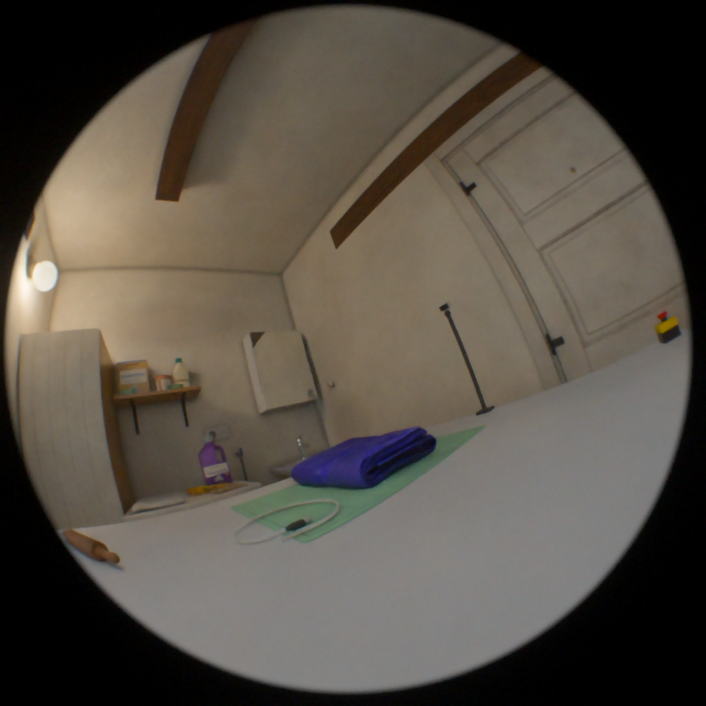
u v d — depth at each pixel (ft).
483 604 0.355
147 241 4.705
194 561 0.908
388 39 2.312
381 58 2.662
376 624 0.402
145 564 0.836
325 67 2.690
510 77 2.403
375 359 5.255
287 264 7.547
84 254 3.987
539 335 2.967
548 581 0.321
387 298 4.914
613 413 0.950
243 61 2.218
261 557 0.913
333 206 5.879
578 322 2.615
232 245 6.002
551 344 2.819
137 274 5.204
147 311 5.127
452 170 3.624
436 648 0.278
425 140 3.867
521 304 3.118
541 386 3.005
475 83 2.884
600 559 0.279
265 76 2.585
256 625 0.444
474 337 3.716
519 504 0.712
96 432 2.698
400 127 4.145
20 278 2.038
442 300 4.069
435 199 3.939
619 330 2.187
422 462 1.831
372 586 0.569
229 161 3.869
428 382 4.375
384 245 4.855
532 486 0.786
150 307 5.200
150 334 5.020
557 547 0.409
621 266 2.080
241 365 6.127
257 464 5.438
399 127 4.142
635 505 0.338
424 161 3.929
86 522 2.067
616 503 0.403
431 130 3.737
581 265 2.487
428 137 3.811
